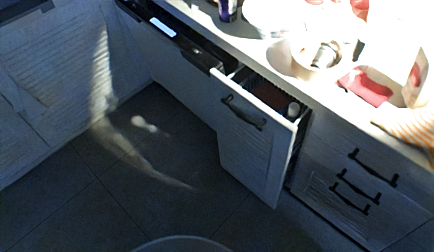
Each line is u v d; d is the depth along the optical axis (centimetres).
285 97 111.0
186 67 115.0
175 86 149.1
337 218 122.1
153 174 147.4
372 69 93.4
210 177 149.0
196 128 167.6
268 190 120.6
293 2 101.5
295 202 143.2
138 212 134.0
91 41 132.5
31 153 132.3
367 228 110.8
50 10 108.5
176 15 110.6
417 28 108.9
